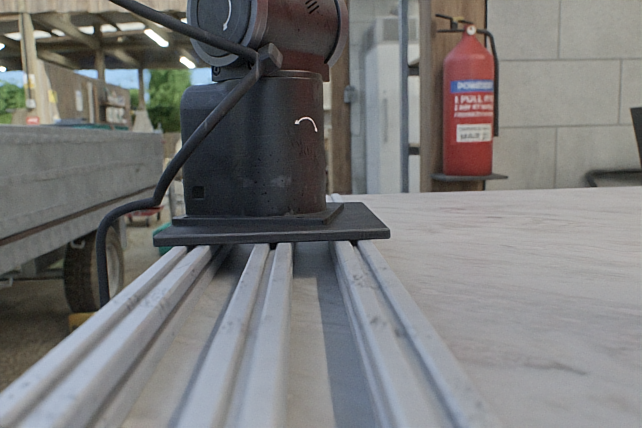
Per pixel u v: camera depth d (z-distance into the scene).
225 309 0.243
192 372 0.177
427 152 1.877
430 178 1.853
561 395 0.155
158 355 0.181
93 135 2.431
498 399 0.154
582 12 1.821
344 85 5.432
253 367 0.132
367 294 0.190
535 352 0.186
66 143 2.133
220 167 0.326
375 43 4.768
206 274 0.277
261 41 0.301
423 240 0.391
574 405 0.150
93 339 0.156
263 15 0.290
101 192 2.505
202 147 0.327
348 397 0.158
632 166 1.904
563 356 0.182
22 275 2.654
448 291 0.262
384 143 4.788
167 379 0.173
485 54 1.643
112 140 2.694
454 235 0.408
